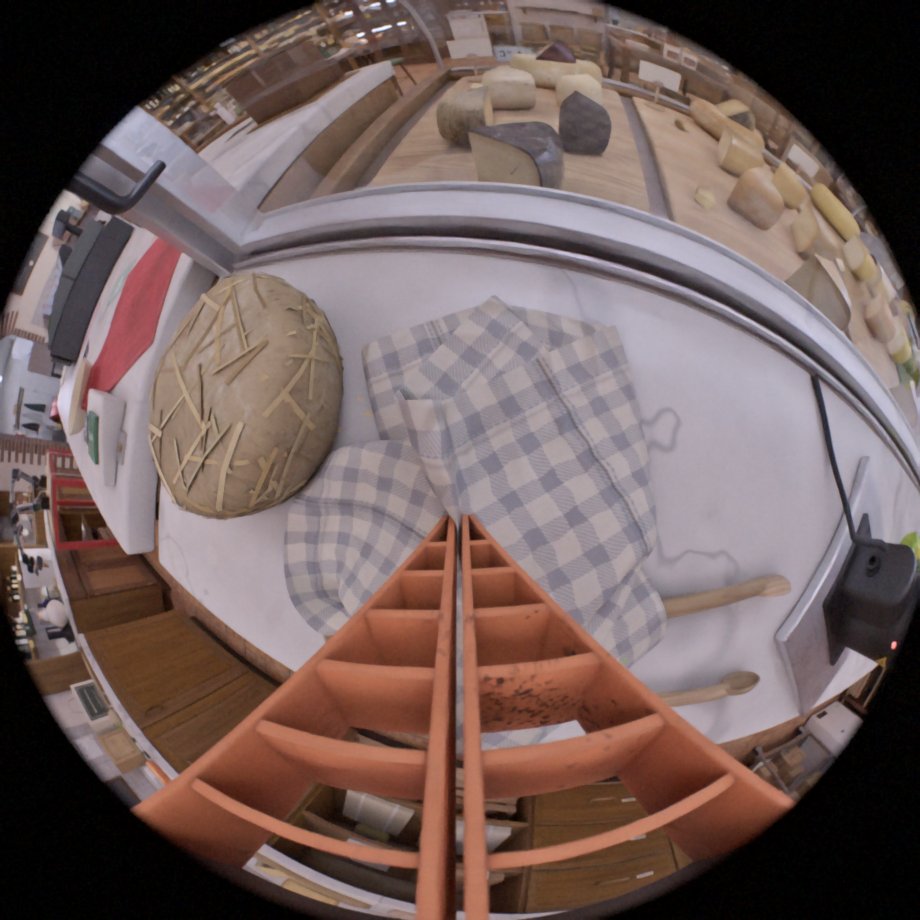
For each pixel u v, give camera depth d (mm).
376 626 55
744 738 657
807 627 81
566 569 100
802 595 95
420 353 136
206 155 242
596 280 132
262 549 156
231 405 97
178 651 859
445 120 182
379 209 135
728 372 117
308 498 132
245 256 173
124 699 368
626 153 191
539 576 103
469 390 120
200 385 101
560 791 704
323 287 160
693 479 119
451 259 146
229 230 141
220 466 97
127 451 158
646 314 127
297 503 133
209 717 625
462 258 145
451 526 96
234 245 155
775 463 109
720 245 111
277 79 106
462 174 219
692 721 104
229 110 603
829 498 95
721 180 167
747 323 109
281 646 151
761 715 88
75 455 223
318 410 119
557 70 163
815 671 70
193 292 180
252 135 194
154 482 190
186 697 641
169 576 1329
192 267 167
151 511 188
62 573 541
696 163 173
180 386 107
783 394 108
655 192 202
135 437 163
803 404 104
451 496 93
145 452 176
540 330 135
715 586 112
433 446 91
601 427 113
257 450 99
